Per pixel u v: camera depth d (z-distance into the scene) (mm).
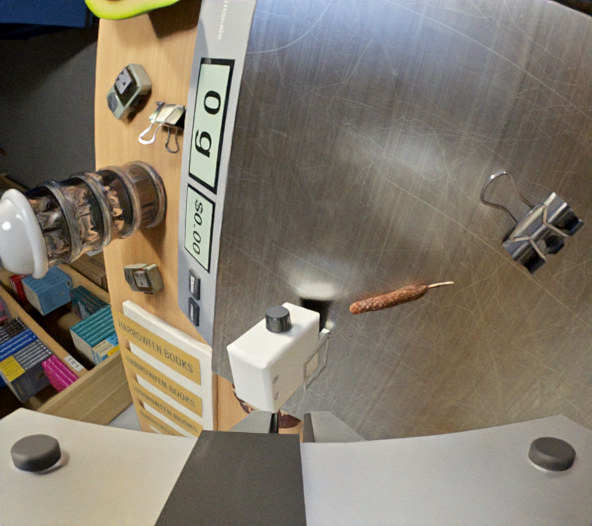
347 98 137
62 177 1881
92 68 1399
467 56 109
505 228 131
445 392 178
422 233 148
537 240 112
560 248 116
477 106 116
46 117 1733
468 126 121
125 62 250
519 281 136
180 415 442
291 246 182
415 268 157
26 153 2018
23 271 189
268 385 148
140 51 238
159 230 314
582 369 136
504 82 107
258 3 132
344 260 172
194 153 223
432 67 117
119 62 252
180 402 422
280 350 152
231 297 218
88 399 961
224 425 421
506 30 97
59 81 1549
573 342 134
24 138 1960
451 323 160
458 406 178
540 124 107
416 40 114
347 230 164
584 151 103
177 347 364
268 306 207
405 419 199
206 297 261
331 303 186
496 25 98
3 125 2071
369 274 169
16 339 985
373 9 115
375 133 139
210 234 230
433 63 116
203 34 186
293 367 165
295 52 137
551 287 130
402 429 204
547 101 102
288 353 156
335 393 215
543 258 119
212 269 241
